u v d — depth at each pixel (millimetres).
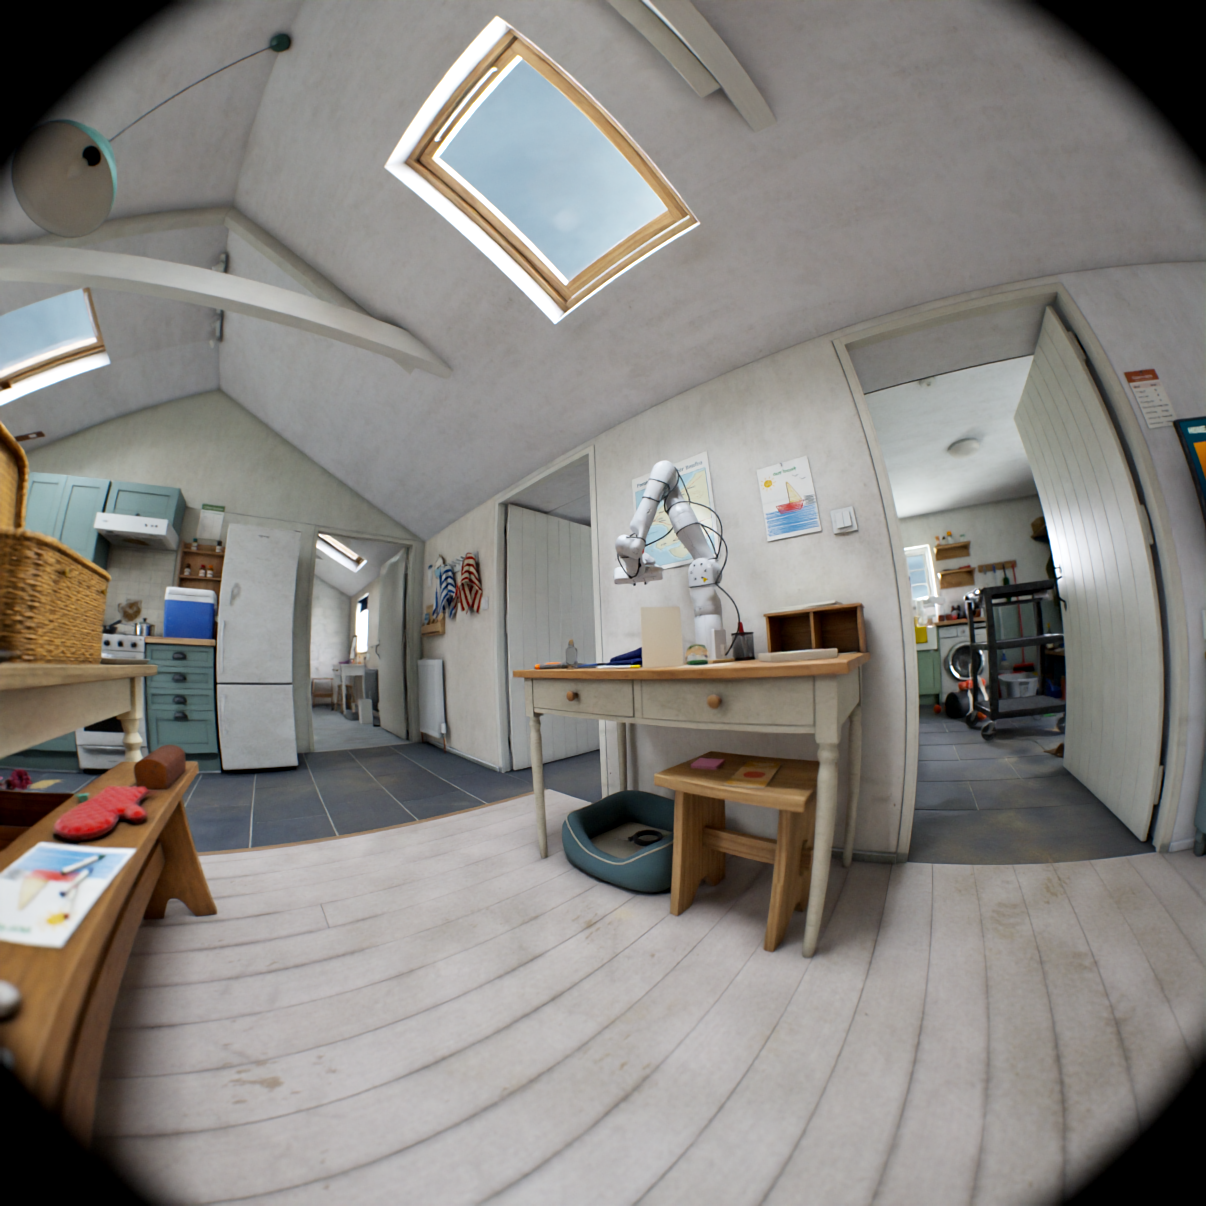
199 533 2062
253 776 1796
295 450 2696
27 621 191
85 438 1176
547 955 748
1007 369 1291
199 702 1664
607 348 1541
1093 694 825
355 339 1417
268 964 492
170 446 1812
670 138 684
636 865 1043
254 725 1897
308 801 1600
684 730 1558
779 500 1327
